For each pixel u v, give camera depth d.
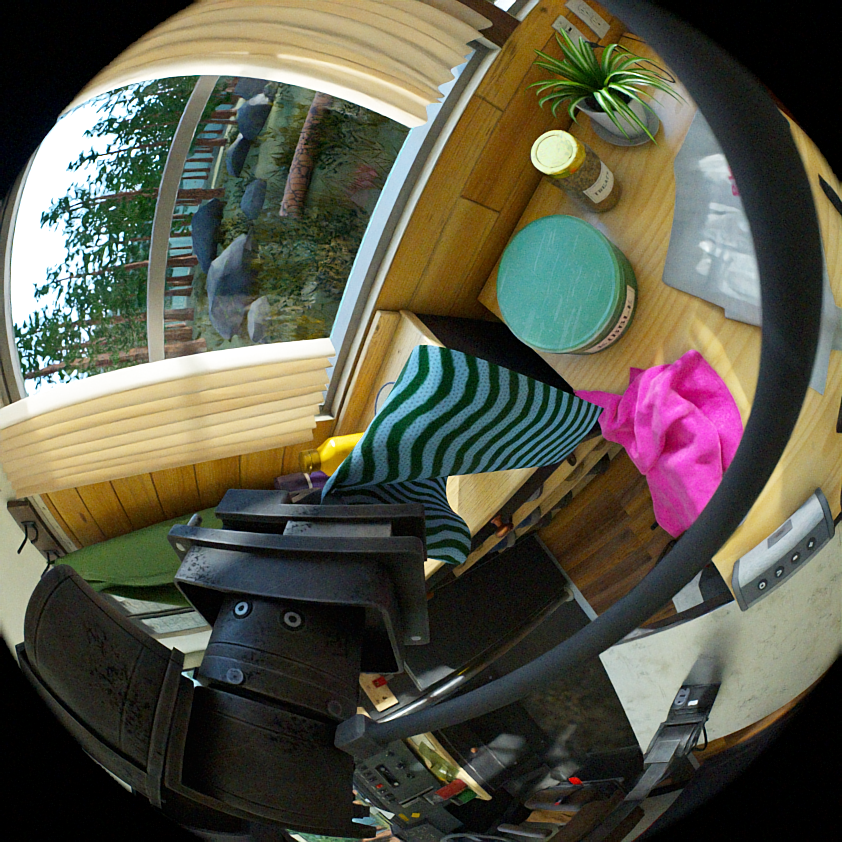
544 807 0.596
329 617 0.099
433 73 0.235
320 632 0.092
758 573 0.214
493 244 0.530
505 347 0.604
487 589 1.025
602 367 0.446
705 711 0.229
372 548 0.108
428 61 0.212
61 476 0.270
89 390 0.263
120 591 0.449
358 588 0.097
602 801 0.426
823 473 0.175
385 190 0.422
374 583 0.099
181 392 0.366
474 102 0.306
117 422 0.326
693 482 0.319
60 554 0.361
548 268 0.400
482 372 0.168
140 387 0.312
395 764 1.082
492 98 0.307
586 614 1.093
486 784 0.889
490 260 0.556
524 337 0.447
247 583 0.095
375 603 0.093
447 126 0.336
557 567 1.196
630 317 0.387
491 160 0.396
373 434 0.168
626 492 0.974
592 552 1.079
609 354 0.434
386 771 1.027
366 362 0.563
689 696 0.299
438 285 0.542
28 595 0.211
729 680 0.256
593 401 0.456
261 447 0.534
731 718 0.197
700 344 0.327
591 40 0.210
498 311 0.575
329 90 0.214
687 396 0.343
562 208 0.442
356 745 0.060
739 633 0.278
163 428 0.384
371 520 0.122
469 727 1.185
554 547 1.207
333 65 0.188
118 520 0.471
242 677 0.065
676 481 0.346
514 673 0.054
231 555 0.106
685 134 0.235
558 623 1.195
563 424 0.211
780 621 0.209
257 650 0.076
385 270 0.471
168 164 0.216
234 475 0.599
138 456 0.378
